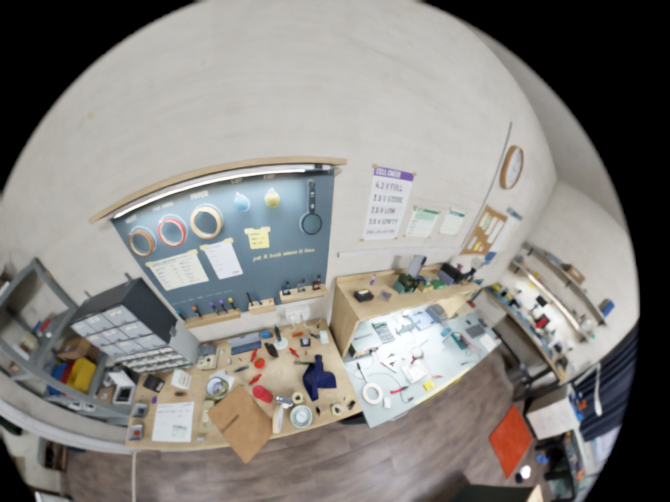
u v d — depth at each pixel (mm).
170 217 349
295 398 647
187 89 129
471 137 295
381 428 1208
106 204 230
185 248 435
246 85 171
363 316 597
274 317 863
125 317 387
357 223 566
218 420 561
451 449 969
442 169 423
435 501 688
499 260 1146
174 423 528
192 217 355
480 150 333
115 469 650
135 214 292
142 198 240
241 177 344
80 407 403
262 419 583
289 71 162
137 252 355
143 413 522
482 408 1159
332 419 590
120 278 410
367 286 731
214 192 349
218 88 157
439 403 1296
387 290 712
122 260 372
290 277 665
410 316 1094
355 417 902
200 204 359
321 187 422
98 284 373
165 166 254
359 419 784
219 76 132
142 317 434
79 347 377
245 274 589
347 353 935
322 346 839
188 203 343
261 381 704
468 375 1457
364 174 424
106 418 697
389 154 377
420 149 362
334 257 667
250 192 382
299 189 413
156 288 509
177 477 827
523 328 1014
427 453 997
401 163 403
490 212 617
